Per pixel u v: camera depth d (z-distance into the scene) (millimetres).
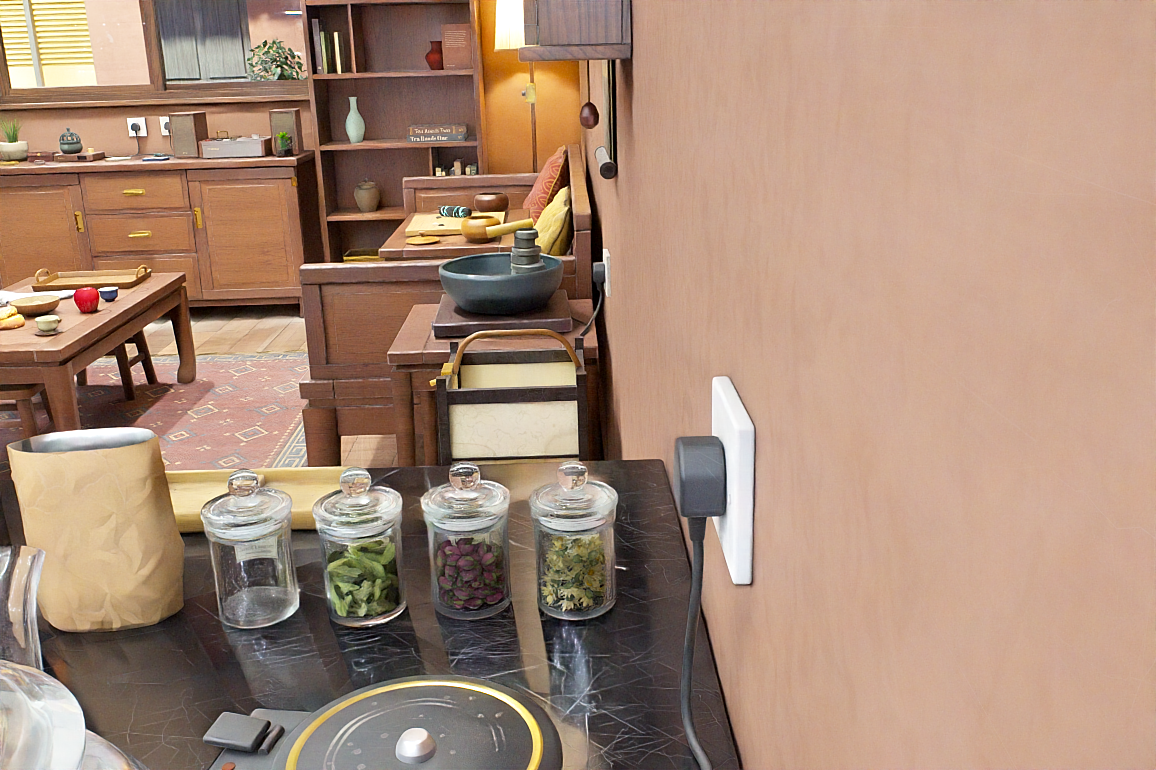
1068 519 197
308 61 4955
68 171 4971
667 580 810
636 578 815
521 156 5391
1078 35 187
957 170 247
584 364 2296
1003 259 223
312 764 588
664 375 1036
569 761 610
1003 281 223
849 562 356
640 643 727
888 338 305
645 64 1147
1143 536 171
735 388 591
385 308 2713
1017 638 222
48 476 725
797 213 419
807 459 415
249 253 5114
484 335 2050
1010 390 221
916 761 292
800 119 409
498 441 1987
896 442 300
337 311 2714
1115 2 175
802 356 418
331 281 2682
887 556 313
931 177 265
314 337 2726
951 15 248
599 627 748
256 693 684
